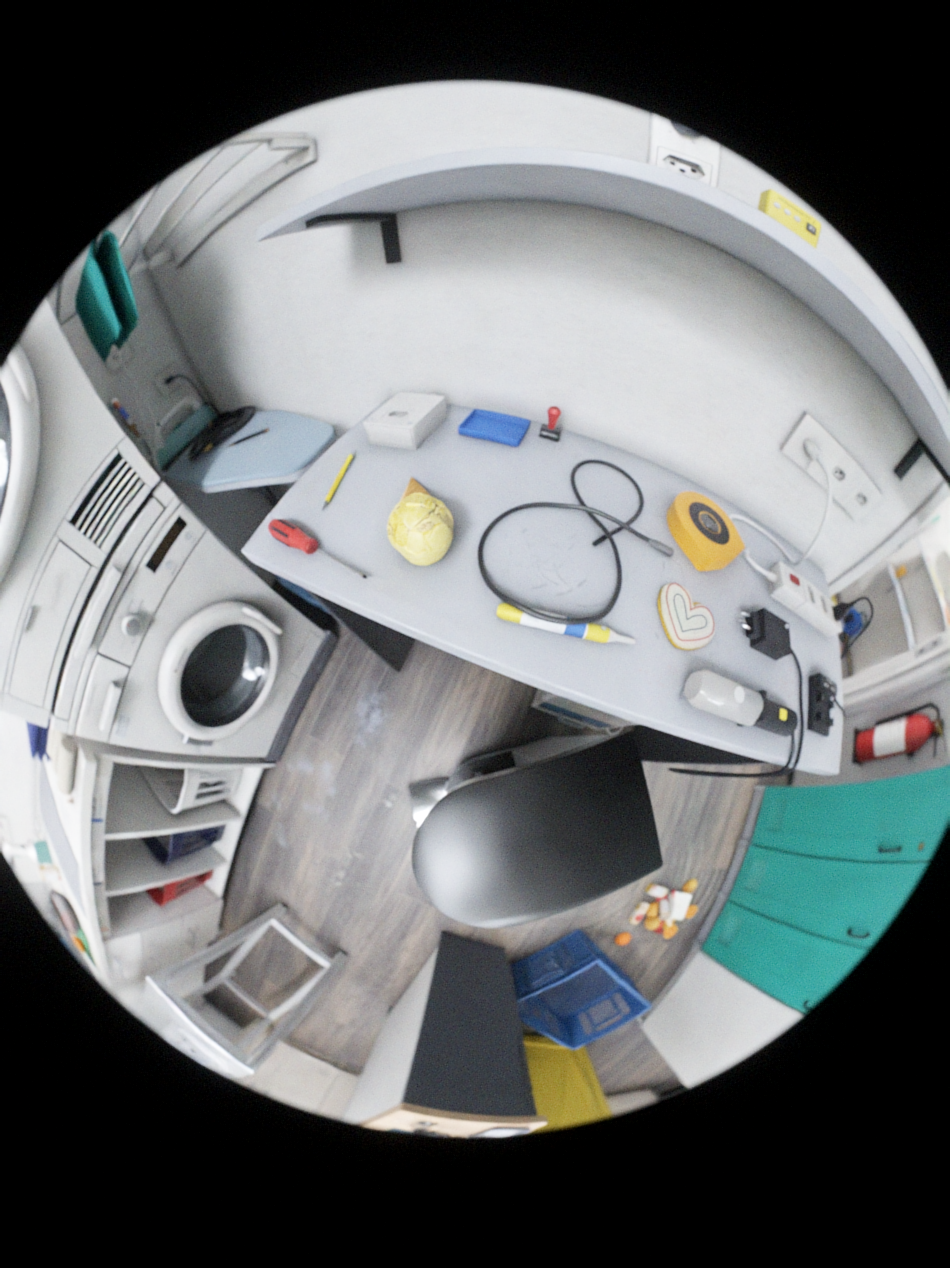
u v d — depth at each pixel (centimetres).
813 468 22.2
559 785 43.3
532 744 93.6
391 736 108.2
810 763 19.8
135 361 26.7
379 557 34.8
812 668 25.8
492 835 40.0
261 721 87.0
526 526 36.3
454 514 37.3
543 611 29.8
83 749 20.4
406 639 113.5
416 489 33.8
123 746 34.8
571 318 27.7
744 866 59.6
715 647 28.7
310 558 35.2
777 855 46.4
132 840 35.7
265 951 53.7
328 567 34.5
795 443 22.0
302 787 97.8
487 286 26.8
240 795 84.7
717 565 32.0
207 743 59.4
